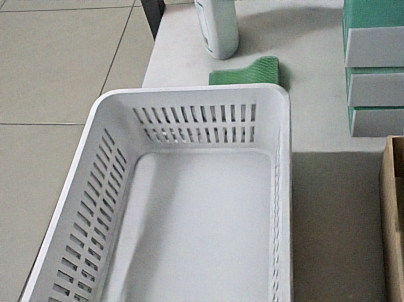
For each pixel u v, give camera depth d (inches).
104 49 43.37
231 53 25.37
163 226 17.78
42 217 32.99
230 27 24.15
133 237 17.75
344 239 18.00
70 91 40.67
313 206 19.08
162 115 18.47
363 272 17.14
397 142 17.14
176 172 19.23
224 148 19.37
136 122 19.00
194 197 18.30
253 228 17.00
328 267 17.47
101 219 17.21
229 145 19.19
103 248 17.19
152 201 18.58
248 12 27.63
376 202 18.68
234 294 15.67
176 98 17.66
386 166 17.17
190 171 19.12
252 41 26.01
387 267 16.28
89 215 16.49
